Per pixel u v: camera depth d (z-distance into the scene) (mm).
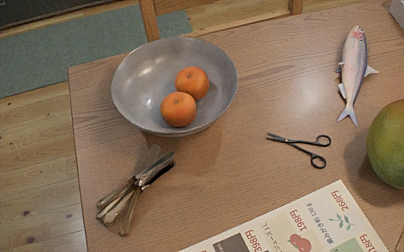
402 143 521
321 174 613
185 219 580
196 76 668
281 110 690
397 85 714
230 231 564
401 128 529
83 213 592
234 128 672
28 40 1892
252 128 670
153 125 656
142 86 707
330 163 623
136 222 580
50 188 1403
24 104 1648
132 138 669
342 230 556
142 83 709
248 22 961
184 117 633
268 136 659
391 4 827
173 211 588
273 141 653
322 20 829
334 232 555
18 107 1640
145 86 710
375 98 697
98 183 621
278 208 582
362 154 630
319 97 704
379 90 708
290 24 825
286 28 817
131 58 694
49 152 1496
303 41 792
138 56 704
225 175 620
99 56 1791
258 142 653
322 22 825
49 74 1741
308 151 633
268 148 646
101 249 557
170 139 665
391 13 835
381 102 691
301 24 823
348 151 635
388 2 863
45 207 1359
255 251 545
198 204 593
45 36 1901
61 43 1861
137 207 594
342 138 650
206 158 640
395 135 530
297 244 548
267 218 573
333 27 815
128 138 670
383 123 553
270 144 650
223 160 636
